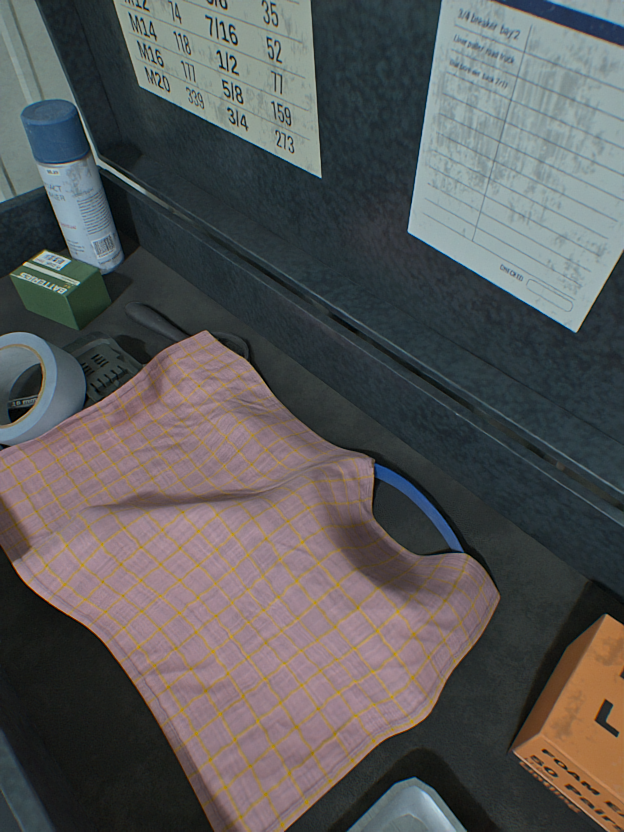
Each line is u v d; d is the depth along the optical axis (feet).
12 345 1.809
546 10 0.968
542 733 1.128
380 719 1.322
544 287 1.333
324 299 1.863
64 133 2.047
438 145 1.305
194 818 1.245
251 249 2.042
